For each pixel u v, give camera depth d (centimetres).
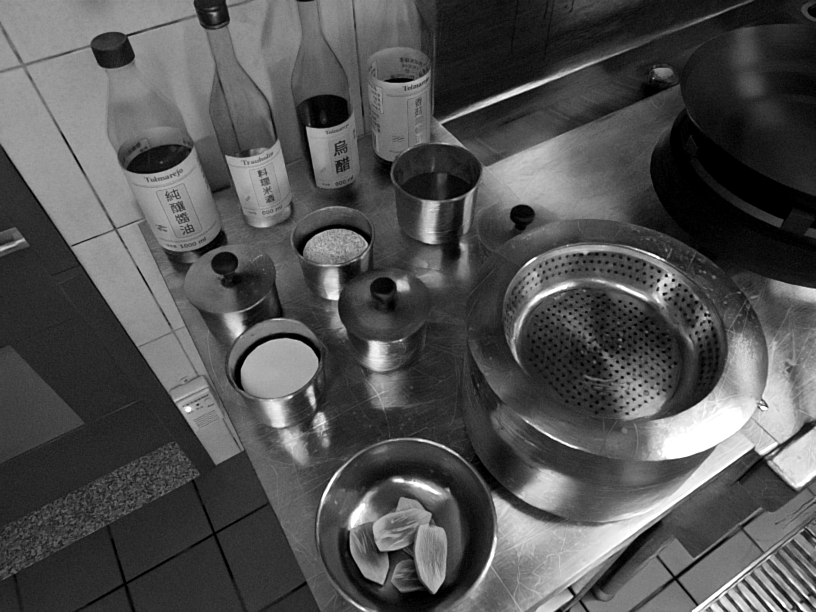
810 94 91.7
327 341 69.5
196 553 132.9
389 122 79.5
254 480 142.9
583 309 57.1
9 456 123.2
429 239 77.6
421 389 65.5
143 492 141.4
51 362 111.6
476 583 48.6
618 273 57.9
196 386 117.0
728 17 122.6
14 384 111.6
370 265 72.1
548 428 45.2
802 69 91.8
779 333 73.9
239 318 64.9
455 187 80.1
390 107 77.7
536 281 57.1
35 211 78.2
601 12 103.3
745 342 49.5
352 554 54.4
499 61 98.6
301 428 63.0
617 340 54.9
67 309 105.4
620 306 57.2
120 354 103.2
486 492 53.2
